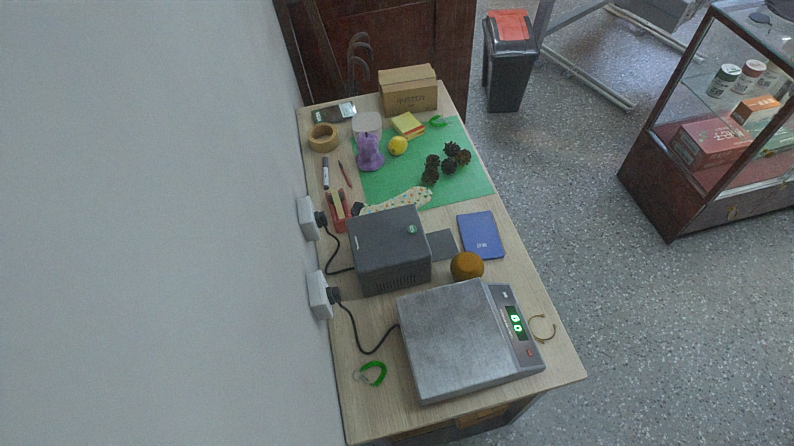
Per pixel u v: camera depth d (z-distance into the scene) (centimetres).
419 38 203.5
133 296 24.8
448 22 200.2
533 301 106.0
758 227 206.2
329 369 92.5
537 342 99.9
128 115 29.2
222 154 49.9
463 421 132.5
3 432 14.5
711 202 173.9
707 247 201.4
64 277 19.4
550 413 163.2
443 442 156.9
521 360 89.8
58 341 18.1
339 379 97.5
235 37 73.9
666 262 198.1
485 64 266.0
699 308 184.0
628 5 218.1
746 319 179.8
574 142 246.6
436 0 189.5
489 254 113.2
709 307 184.0
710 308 183.7
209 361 33.1
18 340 16.1
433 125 143.8
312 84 206.9
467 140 139.9
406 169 133.9
